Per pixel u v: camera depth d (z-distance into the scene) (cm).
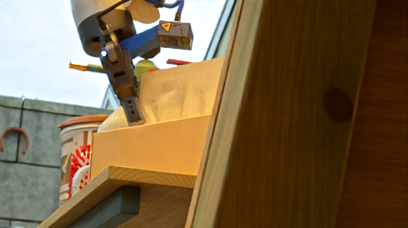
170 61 161.6
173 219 126.2
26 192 402.7
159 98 132.9
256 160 57.0
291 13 59.8
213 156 59.7
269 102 58.1
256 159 57.0
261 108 57.9
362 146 64.4
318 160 58.2
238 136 57.0
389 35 66.9
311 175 57.8
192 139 119.1
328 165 58.3
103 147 128.3
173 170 119.8
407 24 67.5
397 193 64.4
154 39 136.4
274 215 56.6
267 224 56.3
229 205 55.9
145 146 123.7
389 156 64.8
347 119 59.3
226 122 59.2
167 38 135.7
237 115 57.6
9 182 401.7
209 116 118.3
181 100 130.6
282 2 59.8
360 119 64.8
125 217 108.6
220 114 61.0
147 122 132.0
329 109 59.1
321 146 58.4
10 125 407.1
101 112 418.9
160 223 129.6
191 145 119.0
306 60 59.4
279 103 58.3
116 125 152.6
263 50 58.7
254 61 58.4
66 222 132.9
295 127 58.2
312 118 58.7
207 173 59.8
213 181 58.1
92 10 135.8
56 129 412.3
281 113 58.2
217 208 55.9
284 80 58.7
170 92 132.0
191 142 119.1
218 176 57.4
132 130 125.7
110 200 111.5
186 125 120.2
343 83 59.8
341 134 59.0
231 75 61.3
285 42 59.3
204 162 61.1
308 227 57.0
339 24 60.6
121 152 126.0
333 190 58.0
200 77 129.3
